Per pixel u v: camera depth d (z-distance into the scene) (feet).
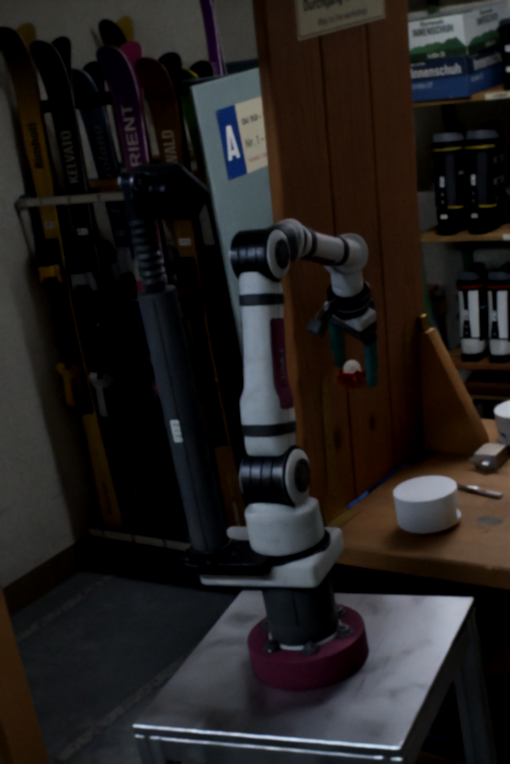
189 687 6.025
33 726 10.090
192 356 13.604
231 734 5.588
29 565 14.369
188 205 5.383
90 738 11.485
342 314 6.642
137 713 11.771
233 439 13.384
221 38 16.173
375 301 7.436
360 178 7.116
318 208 6.826
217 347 13.125
